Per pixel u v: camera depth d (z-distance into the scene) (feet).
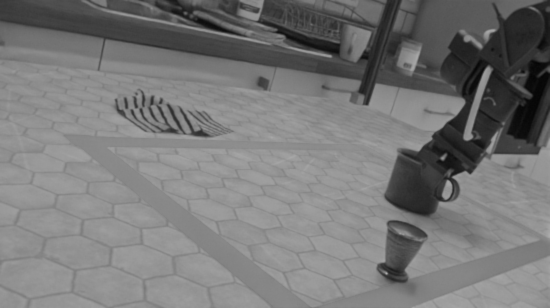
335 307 1.721
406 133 4.803
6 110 2.474
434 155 2.605
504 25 2.518
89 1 4.252
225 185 2.409
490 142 2.838
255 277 1.747
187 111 3.192
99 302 1.404
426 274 2.156
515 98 2.574
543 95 9.390
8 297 1.320
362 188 2.952
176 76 4.505
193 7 6.060
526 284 2.367
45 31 3.699
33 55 3.701
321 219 2.369
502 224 3.094
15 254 1.489
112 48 4.056
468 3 9.260
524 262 2.616
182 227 1.918
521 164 10.044
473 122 2.502
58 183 1.956
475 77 2.683
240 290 1.653
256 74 5.070
